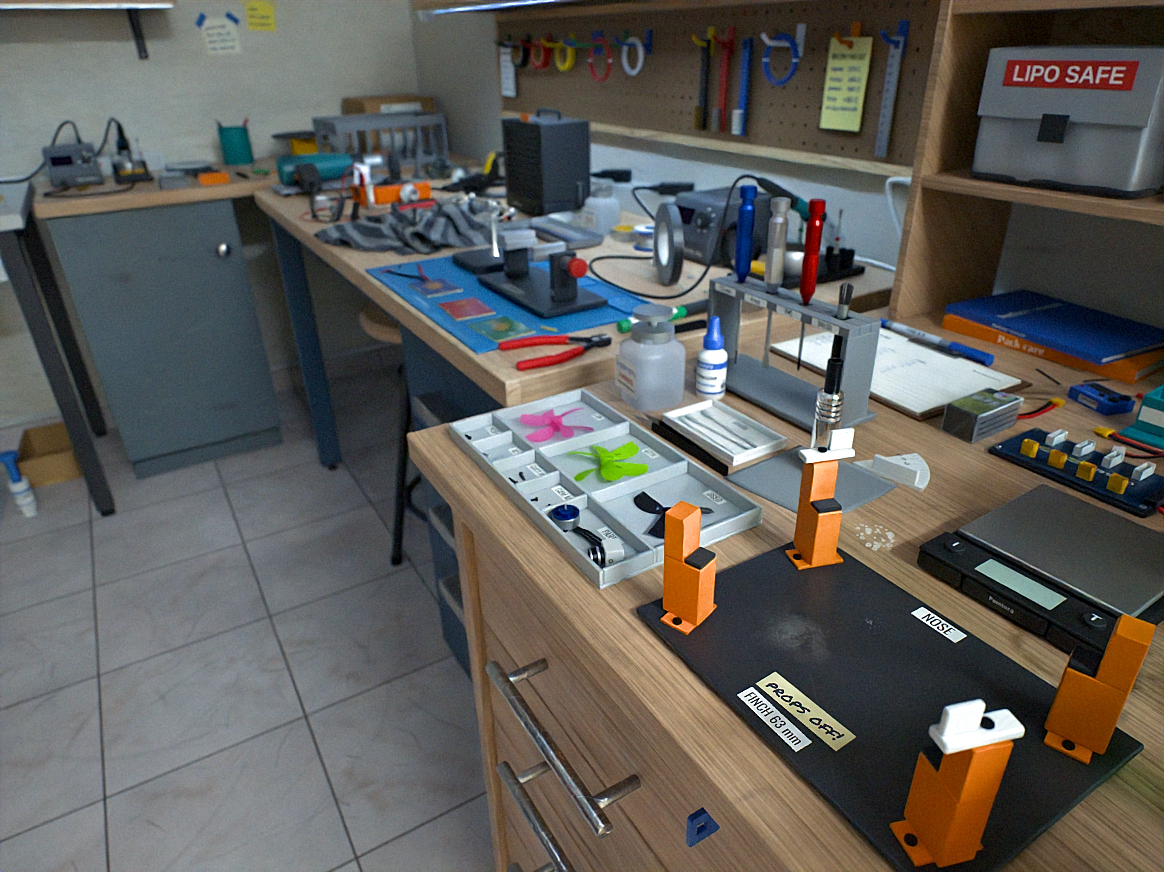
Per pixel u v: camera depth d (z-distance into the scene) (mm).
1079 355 728
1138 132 640
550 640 586
